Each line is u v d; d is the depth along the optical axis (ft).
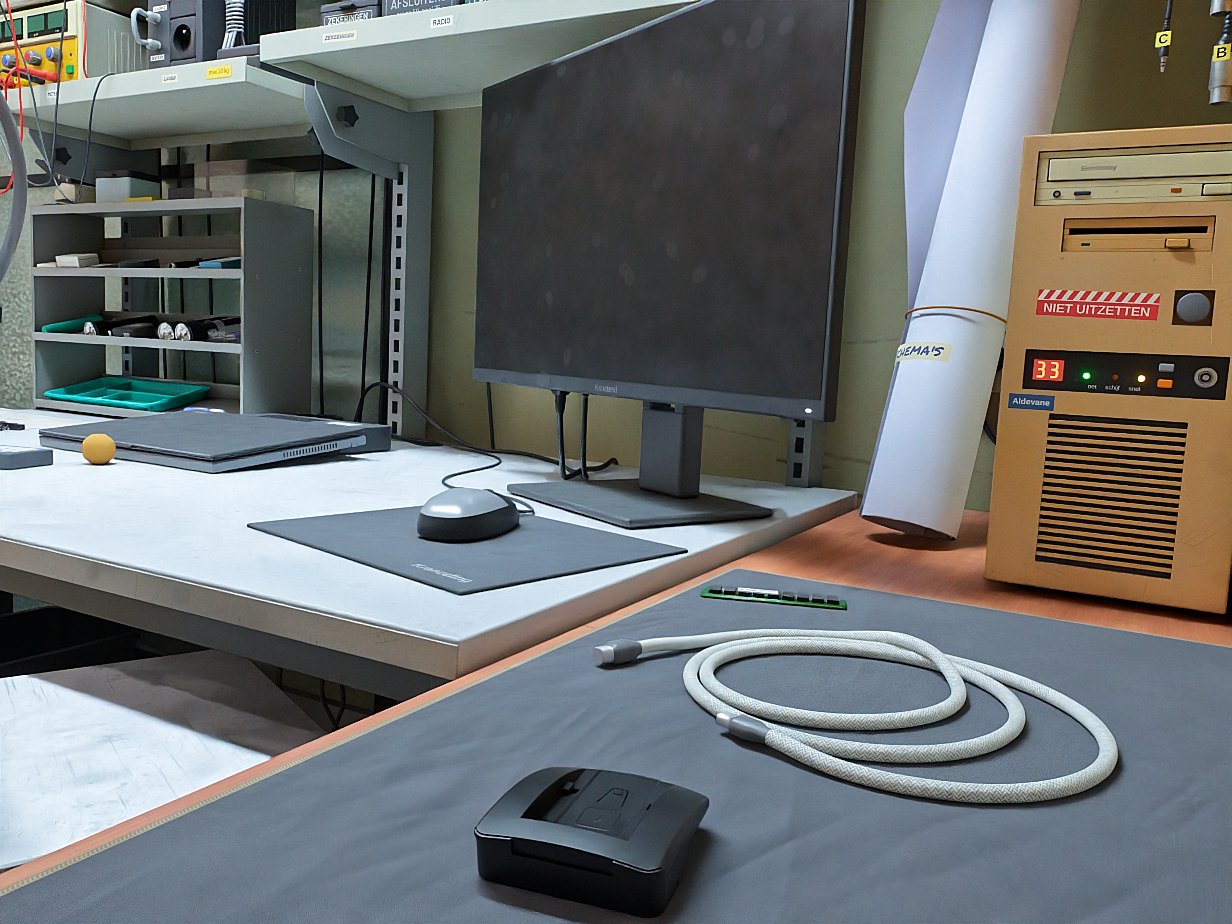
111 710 2.236
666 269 3.060
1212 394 2.407
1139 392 2.483
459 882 1.105
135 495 3.183
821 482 4.349
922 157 3.678
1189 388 2.430
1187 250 2.408
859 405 4.447
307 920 1.020
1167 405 2.447
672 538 2.900
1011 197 3.342
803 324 2.589
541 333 3.689
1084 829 1.308
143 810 1.782
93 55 4.971
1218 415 2.396
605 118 3.313
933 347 3.277
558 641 2.033
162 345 5.415
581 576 2.363
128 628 5.731
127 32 5.115
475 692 1.705
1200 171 2.381
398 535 2.690
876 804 1.351
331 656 2.208
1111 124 3.884
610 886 1.054
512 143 3.835
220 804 1.260
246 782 1.324
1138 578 2.506
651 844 1.073
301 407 5.489
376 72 4.545
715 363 2.881
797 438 4.291
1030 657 2.075
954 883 1.155
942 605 2.485
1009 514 2.644
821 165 2.525
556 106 3.565
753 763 1.466
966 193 3.380
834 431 4.512
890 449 3.306
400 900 1.064
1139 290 2.458
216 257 5.807
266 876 1.098
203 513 2.931
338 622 1.957
